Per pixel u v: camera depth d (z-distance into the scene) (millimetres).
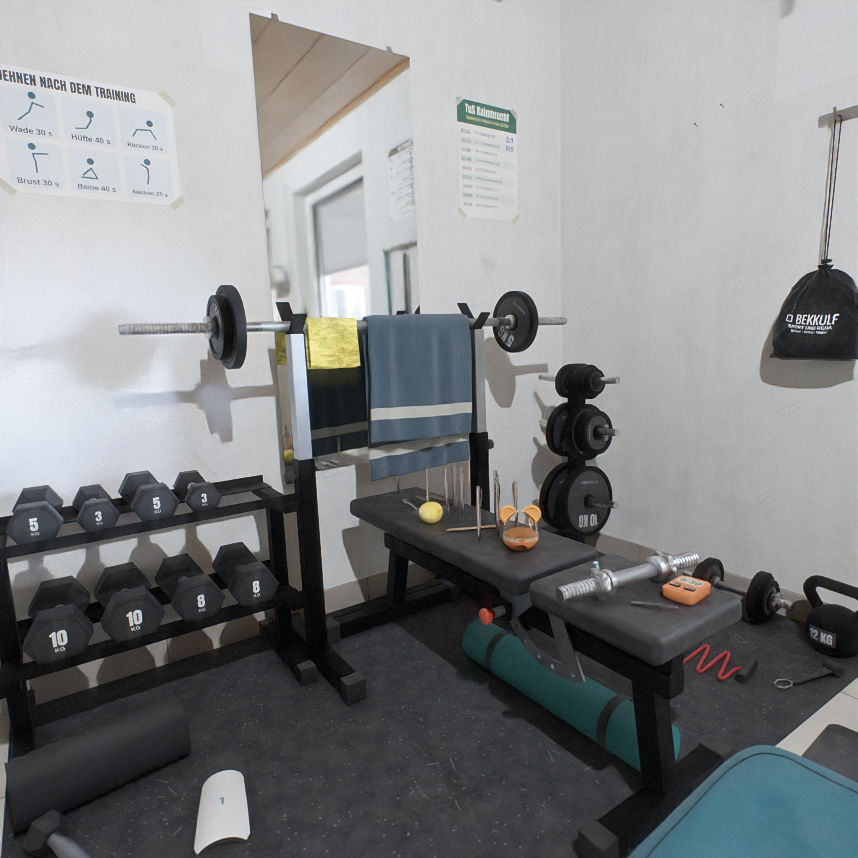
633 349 2270
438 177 2129
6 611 1341
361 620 1883
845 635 1602
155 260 1635
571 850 1063
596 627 1046
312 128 1841
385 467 1831
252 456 1849
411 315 1785
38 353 1505
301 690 1591
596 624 1045
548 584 1169
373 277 2016
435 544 1466
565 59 2377
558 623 1267
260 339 1824
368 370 1752
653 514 2283
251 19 1706
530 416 2515
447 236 2178
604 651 1182
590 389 2112
